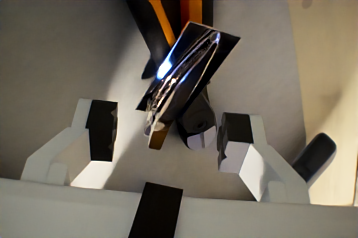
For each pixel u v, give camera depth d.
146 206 0.103
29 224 0.097
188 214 0.105
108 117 0.140
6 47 0.189
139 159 0.277
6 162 0.232
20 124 0.220
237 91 0.275
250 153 0.140
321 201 0.447
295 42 0.269
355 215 0.109
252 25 0.244
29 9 0.182
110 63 0.220
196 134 0.265
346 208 0.112
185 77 0.206
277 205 0.111
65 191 0.106
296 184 0.125
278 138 0.329
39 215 0.099
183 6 0.205
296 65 0.283
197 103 0.247
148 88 0.221
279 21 0.250
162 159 0.287
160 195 0.107
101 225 0.099
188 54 0.201
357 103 0.351
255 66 0.267
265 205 0.110
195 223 0.103
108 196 0.107
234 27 0.239
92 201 0.104
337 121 0.354
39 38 0.194
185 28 0.189
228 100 0.276
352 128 0.375
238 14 0.234
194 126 0.259
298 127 0.331
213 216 0.105
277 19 0.248
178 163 0.296
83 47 0.207
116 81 0.230
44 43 0.197
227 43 0.201
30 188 0.105
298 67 0.287
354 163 0.424
